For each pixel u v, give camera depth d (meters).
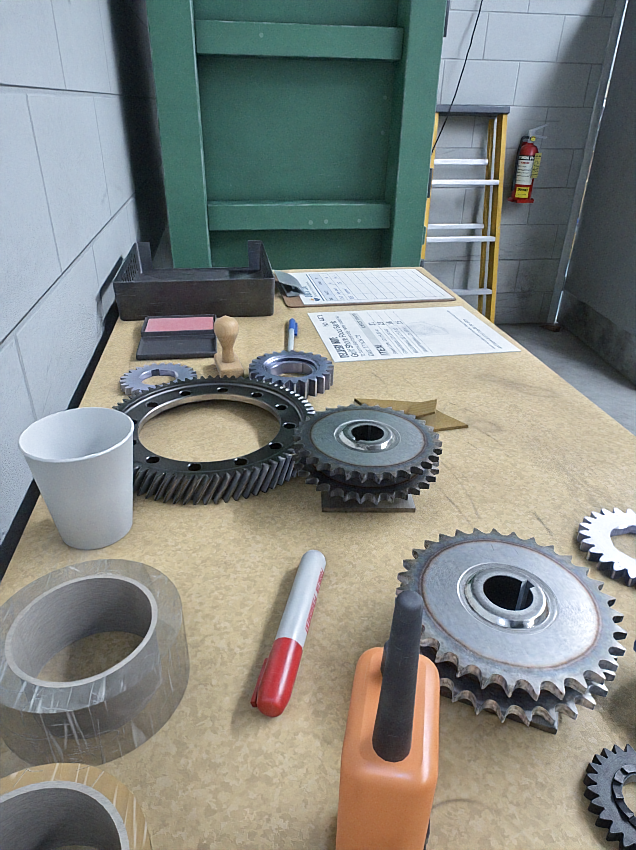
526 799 0.299
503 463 0.581
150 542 0.468
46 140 0.698
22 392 0.567
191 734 0.327
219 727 0.331
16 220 0.579
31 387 0.593
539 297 3.667
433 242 3.394
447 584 0.357
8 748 0.318
